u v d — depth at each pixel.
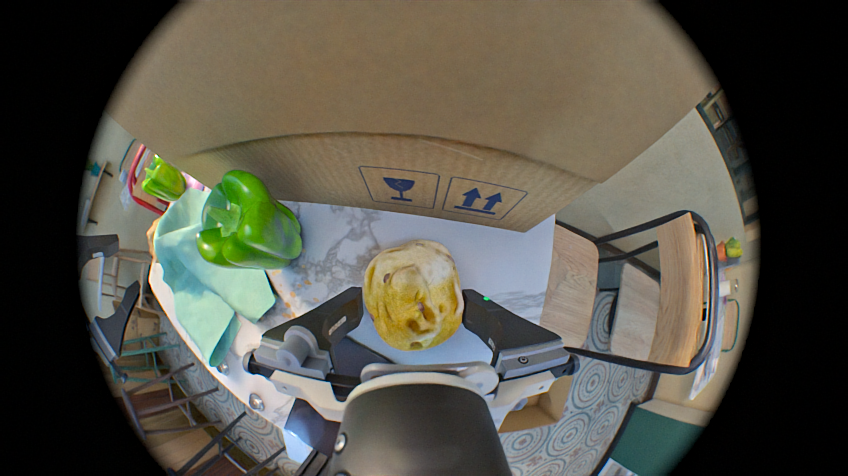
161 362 0.604
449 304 0.142
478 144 0.092
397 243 0.192
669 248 0.231
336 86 0.062
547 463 0.592
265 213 0.114
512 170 0.106
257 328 0.166
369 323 0.173
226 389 0.693
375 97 0.068
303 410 0.139
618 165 0.066
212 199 0.101
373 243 0.192
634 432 0.404
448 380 0.055
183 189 0.202
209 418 0.577
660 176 0.337
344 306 0.129
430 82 0.059
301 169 0.135
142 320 0.517
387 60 0.050
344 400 0.146
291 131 0.088
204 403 0.614
